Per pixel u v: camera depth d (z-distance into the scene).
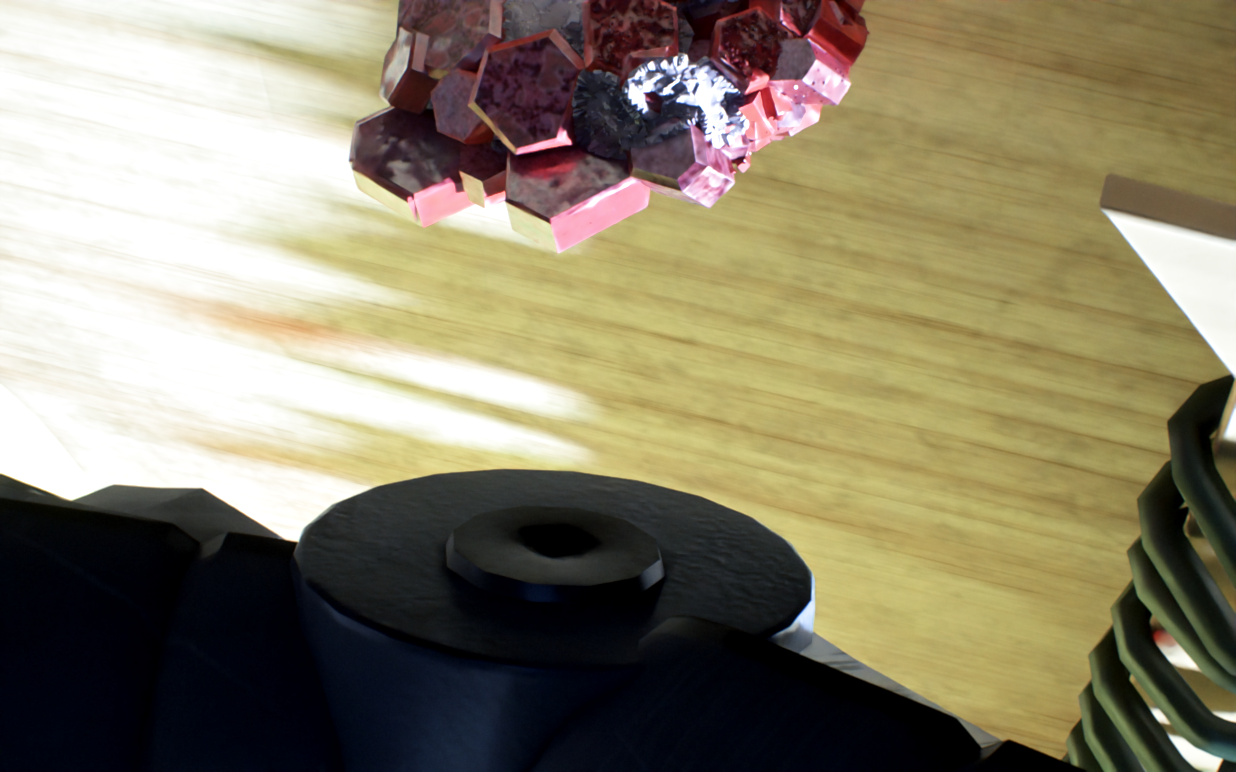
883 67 0.266
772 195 0.289
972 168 0.276
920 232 0.288
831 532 0.349
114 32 0.295
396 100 0.251
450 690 0.105
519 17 0.248
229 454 0.375
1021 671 0.369
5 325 0.359
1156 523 0.279
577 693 0.105
